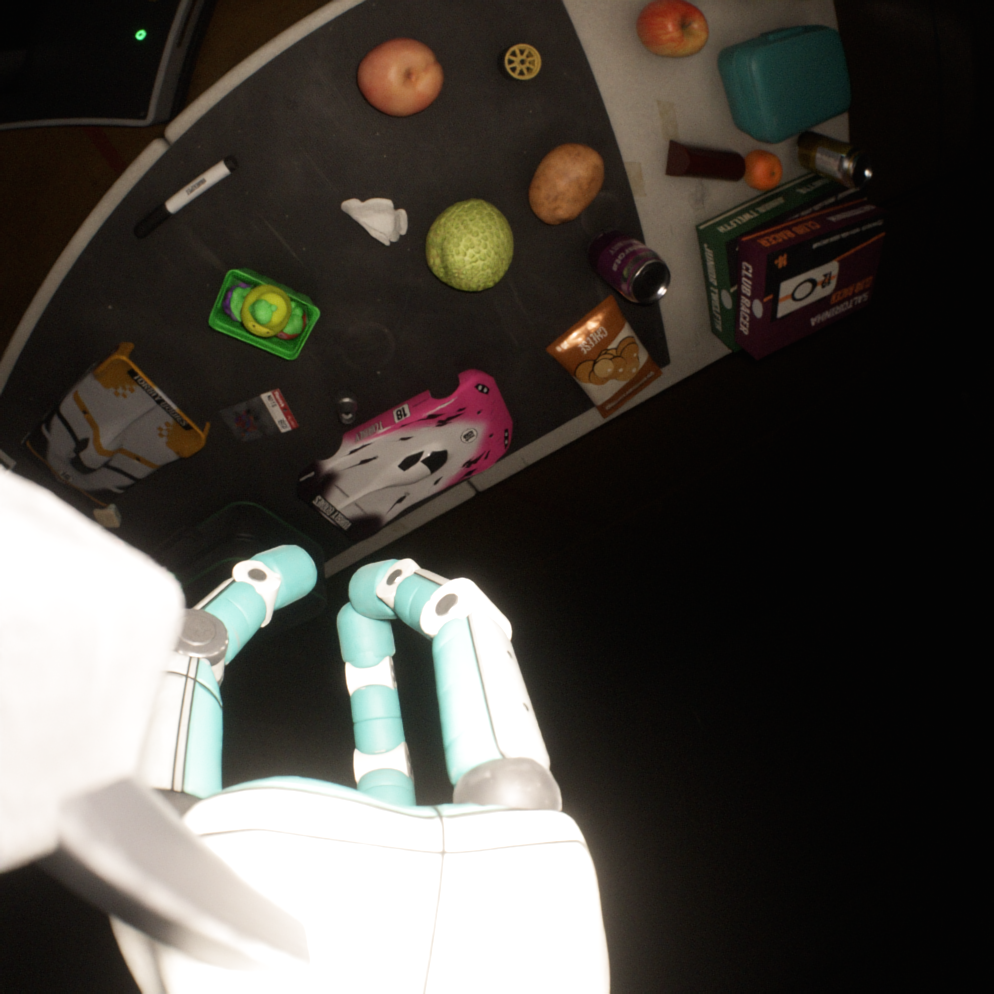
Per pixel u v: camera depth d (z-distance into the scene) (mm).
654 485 2455
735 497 2961
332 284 463
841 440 2920
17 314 754
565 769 7205
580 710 7696
